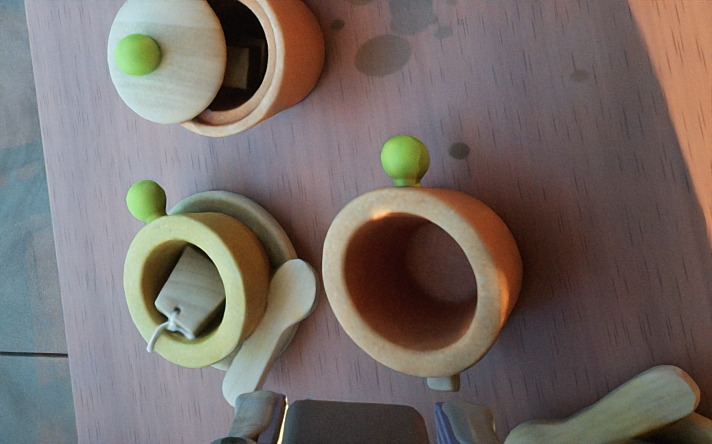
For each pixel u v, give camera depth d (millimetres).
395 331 329
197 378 415
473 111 348
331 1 378
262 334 376
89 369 448
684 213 312
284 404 276
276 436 254
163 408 425
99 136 445
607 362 325
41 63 465
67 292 456
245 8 376
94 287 447
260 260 376
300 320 372
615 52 323
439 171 355
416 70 359
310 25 368
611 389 325
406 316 337
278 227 382
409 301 343
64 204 457
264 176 396
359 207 329
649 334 318
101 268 444
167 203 423
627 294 322
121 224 438
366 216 328
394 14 364
